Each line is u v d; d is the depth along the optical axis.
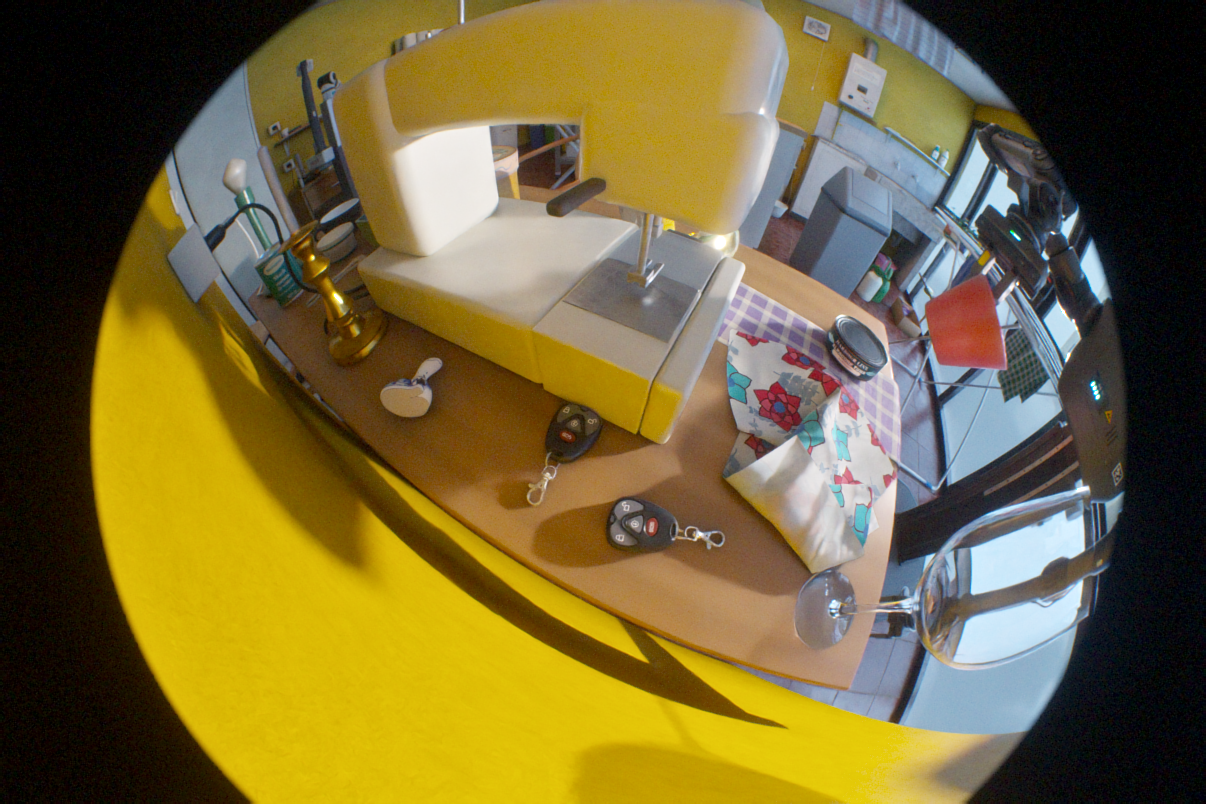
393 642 0.078
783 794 0.052
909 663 0.672
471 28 0.058
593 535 0.223
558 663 0.166
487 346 0.261
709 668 0.459
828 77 1.025
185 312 0.073
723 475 0.245
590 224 0.285
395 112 0.115
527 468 0.244
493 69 0.085
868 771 0.057
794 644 0.185
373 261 0.259
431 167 0.186
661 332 0.213
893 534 0.708
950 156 0.810
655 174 0.120
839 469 0.246
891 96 0.777
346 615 0.070
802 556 0.210
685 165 0.110
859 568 0.212
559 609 0.408
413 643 0.087
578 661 0.192
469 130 0.188
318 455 0.236
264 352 0.443
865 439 0.272
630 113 0.096
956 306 0.175
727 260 0.268
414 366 0.284
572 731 0.084
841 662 0.172
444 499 0.227
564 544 0.219
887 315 1.680
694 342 0.212
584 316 0.218
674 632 0.192
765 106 0.076
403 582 0.140
